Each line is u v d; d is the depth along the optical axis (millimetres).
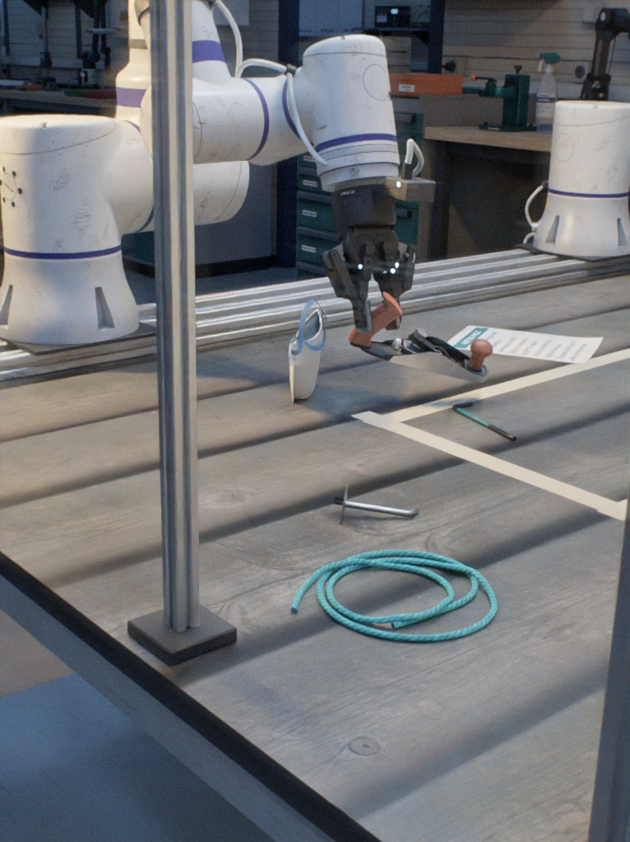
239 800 776
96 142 1482
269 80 1421
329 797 678
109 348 1568
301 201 4842
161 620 856
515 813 666
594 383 1519
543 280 2133
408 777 698
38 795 1520
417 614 877
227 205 1677
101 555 988
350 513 1087
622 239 2252
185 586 837
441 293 1972
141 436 1284
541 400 1442
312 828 712
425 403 1421
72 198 1483
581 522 1076
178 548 818
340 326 1794
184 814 1489
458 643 855
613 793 503
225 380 1500
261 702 774
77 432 1293
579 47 4534
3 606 1039
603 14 3968
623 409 1412
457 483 1165
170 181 737
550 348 1685
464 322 1835
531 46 4716
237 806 779
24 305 1518
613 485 1168
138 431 1300
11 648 2349
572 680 808
